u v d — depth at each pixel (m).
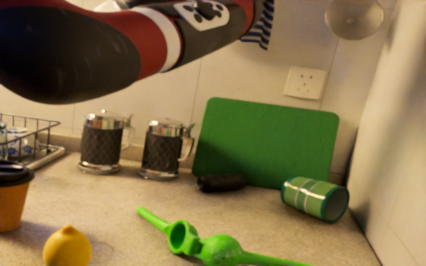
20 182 0.618
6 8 0.343
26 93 0.360
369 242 0.785
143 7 0.478
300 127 1.011
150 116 1.070
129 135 0.987
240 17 0.596
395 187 0.716
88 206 0.778
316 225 0.824
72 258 0.525
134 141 1.093
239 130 1.019
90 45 0.358
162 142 0.932
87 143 0.936
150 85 1.047
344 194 0.860
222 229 0.752
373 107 0.938
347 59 0.981
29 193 0.803
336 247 0.739
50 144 1.103
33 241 0.630
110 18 0.400
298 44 0.983
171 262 0.620
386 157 0.790
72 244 0.527
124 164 1.051
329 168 1.000
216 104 1.027
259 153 1.011
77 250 0.529
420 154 0.646
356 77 0.990
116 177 0.950
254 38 0.942
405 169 0.691
